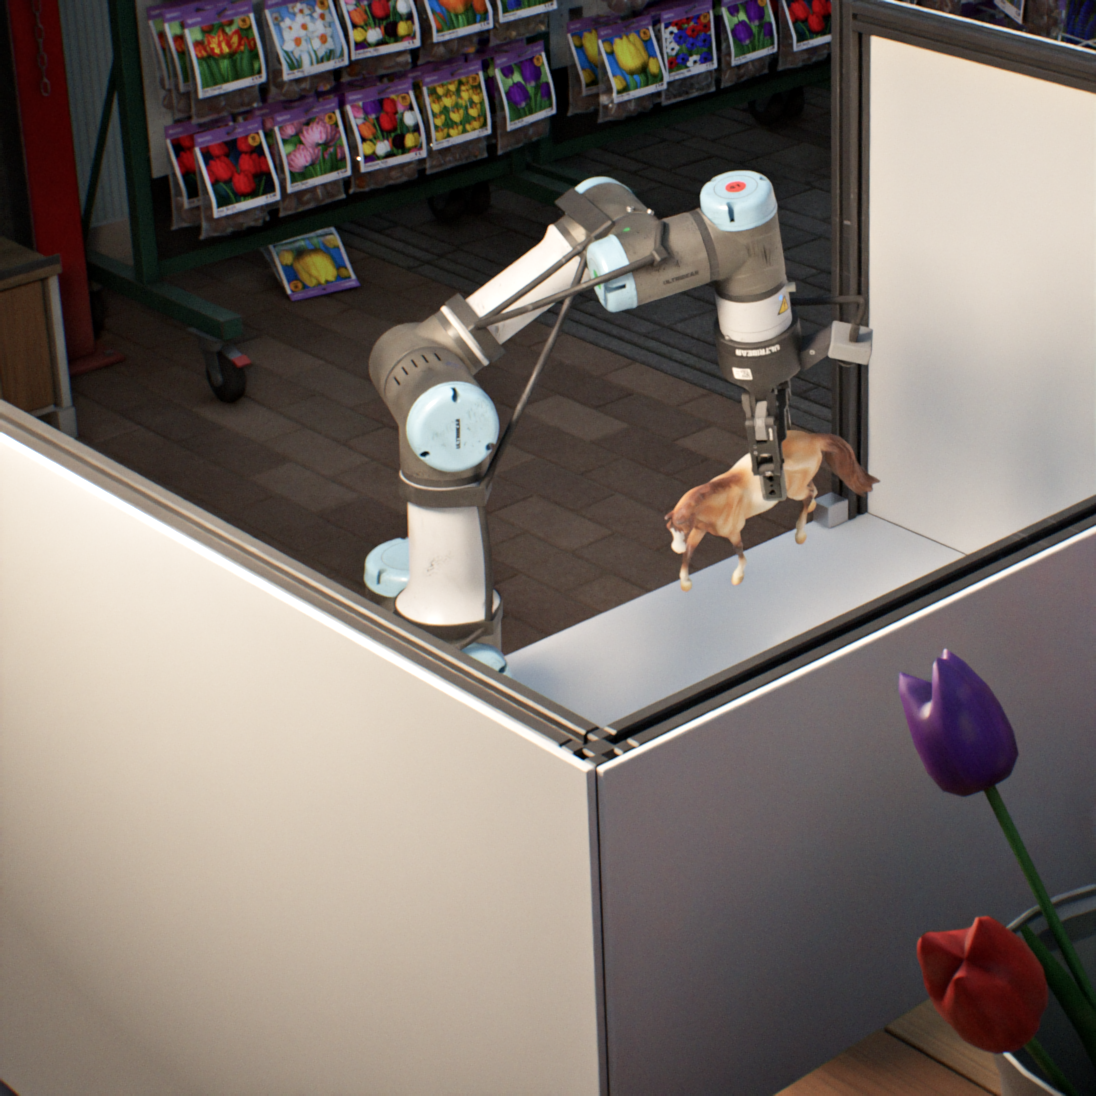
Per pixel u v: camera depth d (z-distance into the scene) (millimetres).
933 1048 1443
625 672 2735
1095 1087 1243
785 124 6679
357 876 1639
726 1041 1564
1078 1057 1234
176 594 1707
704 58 5889
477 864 1535
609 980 1481
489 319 2339
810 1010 1612
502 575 4476
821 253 5851
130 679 1786
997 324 2838
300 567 1650
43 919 1997
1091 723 1737
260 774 1692
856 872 1607
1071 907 1219
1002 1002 1013
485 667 1534
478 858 1533
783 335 2376
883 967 1652
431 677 1524
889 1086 1414
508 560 4526
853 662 1551
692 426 5019
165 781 1790
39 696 1896
